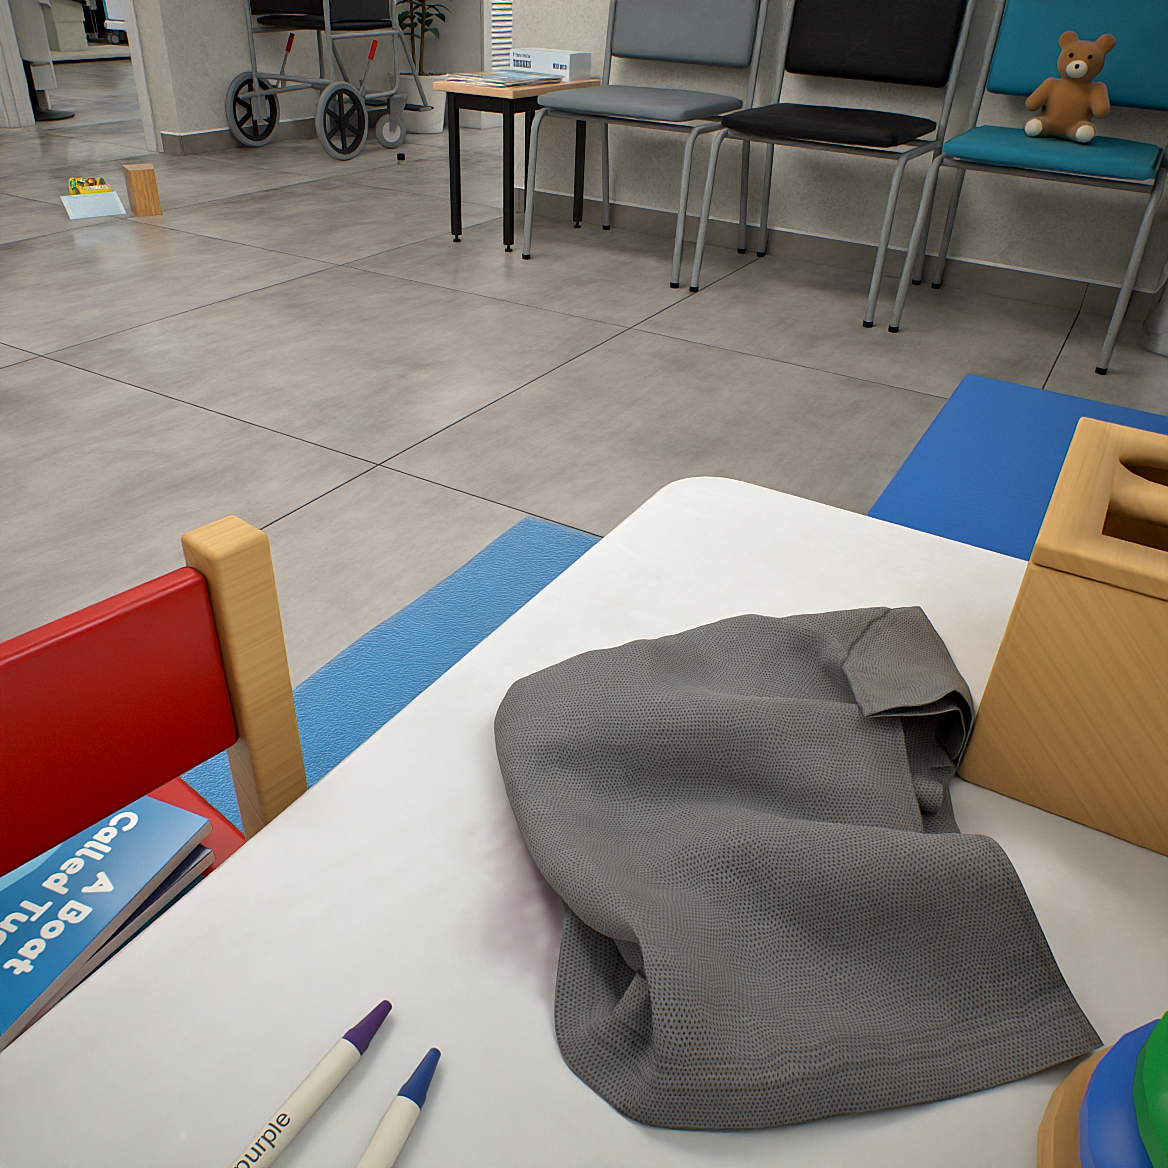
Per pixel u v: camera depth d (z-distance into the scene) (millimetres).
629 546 546
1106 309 2612
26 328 2172
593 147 3157
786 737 365
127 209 3208
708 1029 276
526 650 459
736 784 366
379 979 308
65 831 370
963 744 391
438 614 1268
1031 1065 288
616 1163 263
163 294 2424
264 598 396
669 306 2511
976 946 307
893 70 2512
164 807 542
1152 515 368
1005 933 306
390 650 1198
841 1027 289
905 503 825
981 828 374
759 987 300
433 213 3323
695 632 438
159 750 391
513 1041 292
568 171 3240
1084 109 2169
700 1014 278
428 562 1393
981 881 306
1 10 4391
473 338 2230
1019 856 363
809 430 1858
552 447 1743
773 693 413
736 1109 268
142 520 1461
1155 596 323
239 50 4181
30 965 453
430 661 1188
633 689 379
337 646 1215
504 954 318
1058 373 2202
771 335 2341
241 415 1807
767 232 2988
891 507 818
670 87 2942
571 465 1683
